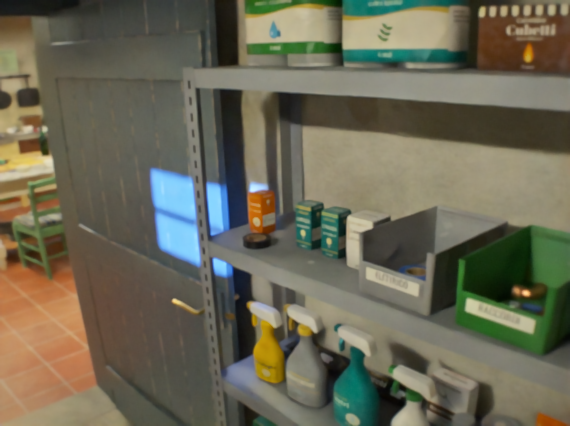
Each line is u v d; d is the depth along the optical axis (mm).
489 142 1015
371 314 933
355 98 1210
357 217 1030
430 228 1072
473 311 802
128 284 2038
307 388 1228
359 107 1209
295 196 1429
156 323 1958
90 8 1698
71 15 1805
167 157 1596
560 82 614
